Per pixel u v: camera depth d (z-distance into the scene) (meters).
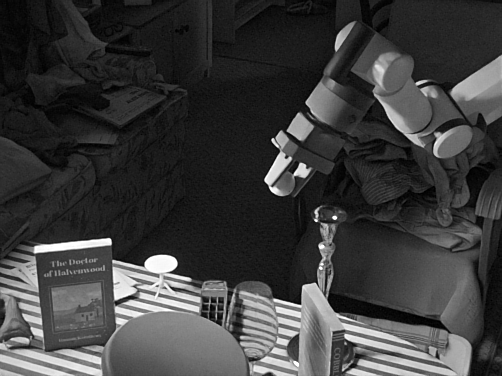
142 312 1.773
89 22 3.956
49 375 1.606
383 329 2.652
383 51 1.446
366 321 2.665
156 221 3.543
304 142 1.483
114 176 3.197
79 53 3.529
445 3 3.248
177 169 3.648
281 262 3.378
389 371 1.642
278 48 5.347
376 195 2.821
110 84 3.363
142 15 4.213
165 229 3.559
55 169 2.922
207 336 1.225
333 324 1.418
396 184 2.867
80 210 3.020
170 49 4.441
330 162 1.531
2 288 1.833
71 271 1.604
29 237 2.743
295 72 5.026
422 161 2.834
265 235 3.540
